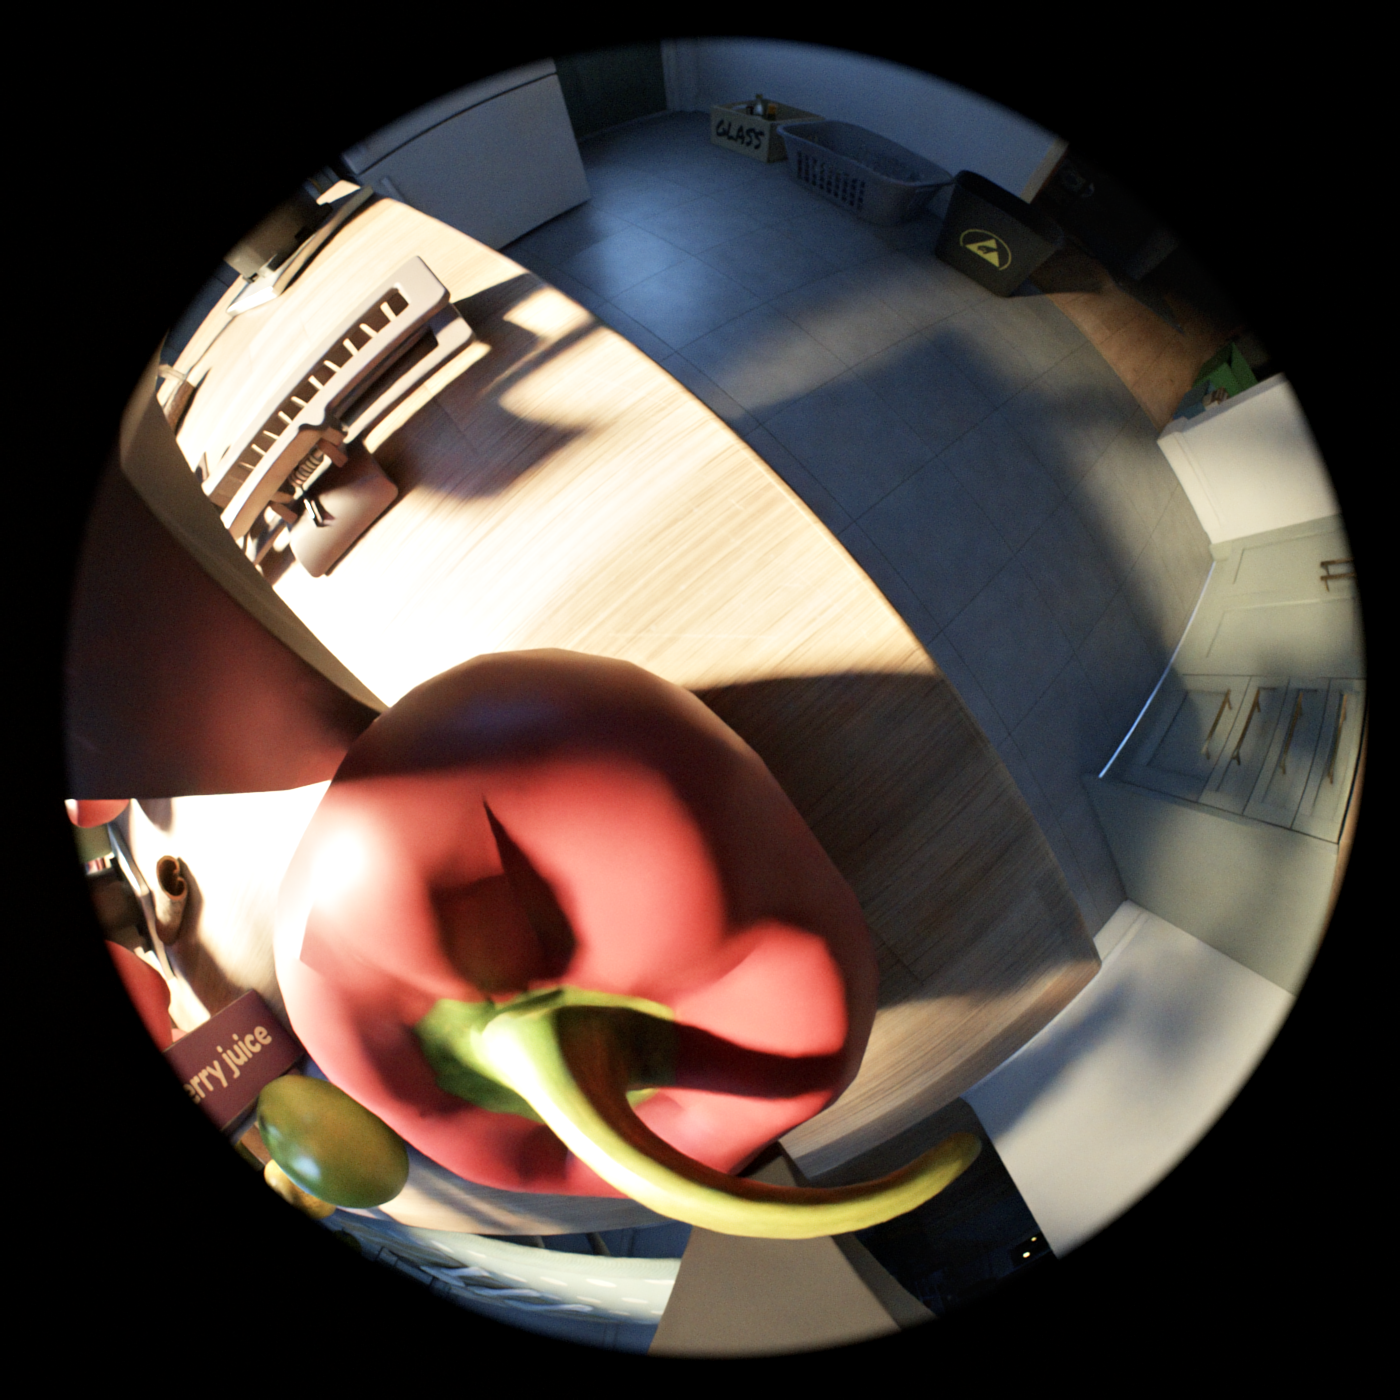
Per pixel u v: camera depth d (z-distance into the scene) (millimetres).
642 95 740
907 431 982
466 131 364
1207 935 591
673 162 935
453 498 97
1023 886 100
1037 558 990
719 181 942
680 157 933
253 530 98
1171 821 662
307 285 93
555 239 959
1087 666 998
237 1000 91
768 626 98
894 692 98
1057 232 592
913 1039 102
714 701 99
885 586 997
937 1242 1123
